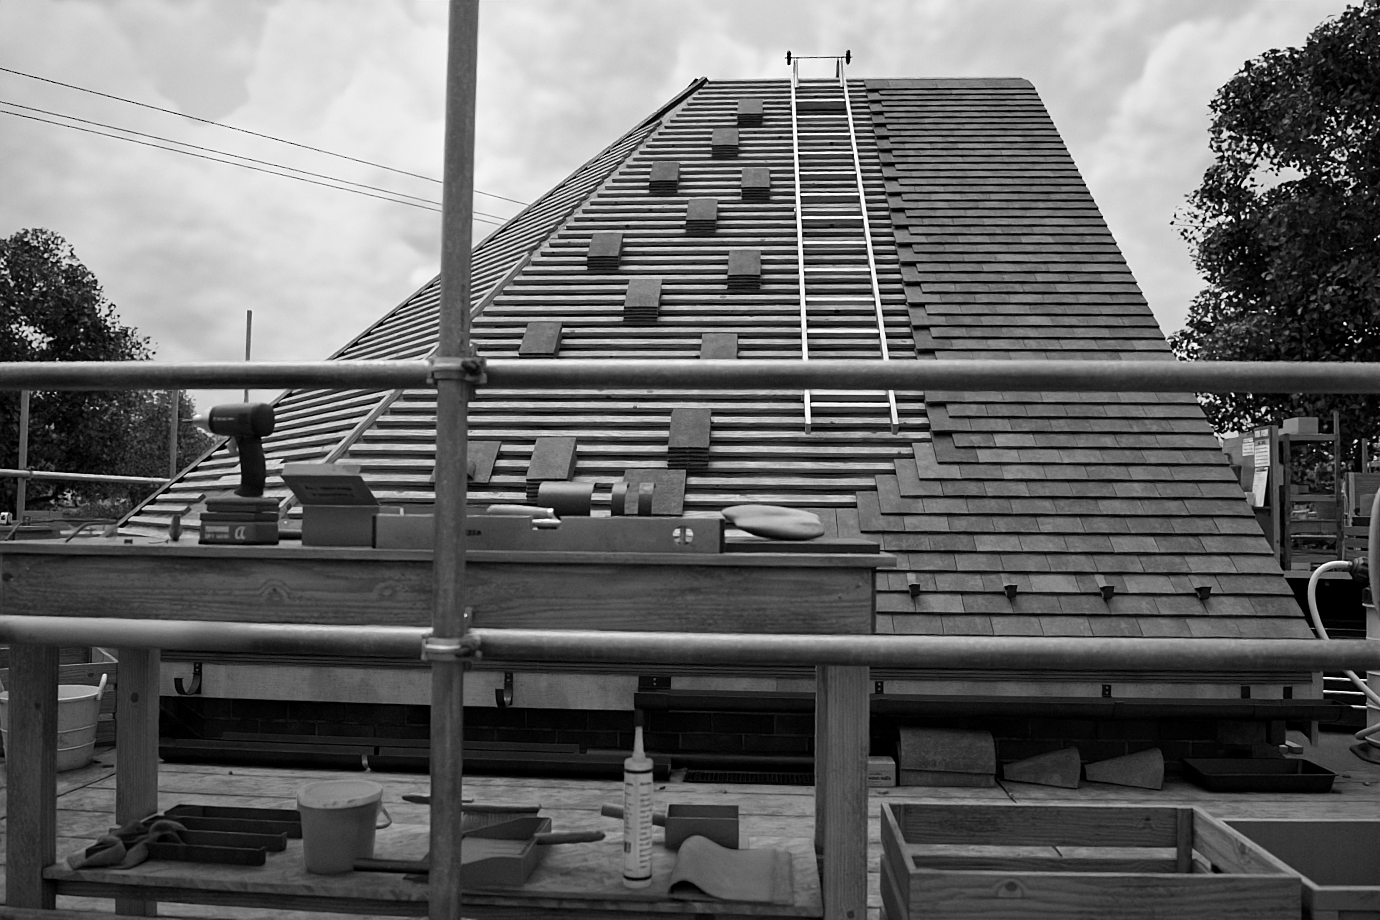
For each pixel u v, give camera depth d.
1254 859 1.740
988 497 4.035
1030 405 4.464
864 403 4.418
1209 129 38.234
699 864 1.833
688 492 4.221
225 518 1.849
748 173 6.228
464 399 1.620
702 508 4.150
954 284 5.234
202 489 5.805
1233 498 3.971
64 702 3.303
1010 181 6.075
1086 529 3.871
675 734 3.747
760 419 4.521
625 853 1.801
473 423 4.597
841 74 7.154
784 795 3.212
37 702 1.815
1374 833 1.963
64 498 48.585
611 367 1.652
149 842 1.873
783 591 1.716
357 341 6.775
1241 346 33.049
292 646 1.664
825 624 1.709
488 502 4.214
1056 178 6.098
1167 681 3.410
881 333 4.802
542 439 4.367
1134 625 3.516
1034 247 5.482
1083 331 4.869
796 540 1.876
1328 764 3.595
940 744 3.361
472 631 1.656
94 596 1.794
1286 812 3.002
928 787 3.312
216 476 5.813
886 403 4.413
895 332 4.997
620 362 1.657
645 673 3.526
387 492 4.250
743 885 1.785
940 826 2.041
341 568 1.767
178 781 3.243
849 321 5.089
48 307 45.708
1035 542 3.835
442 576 1.595
